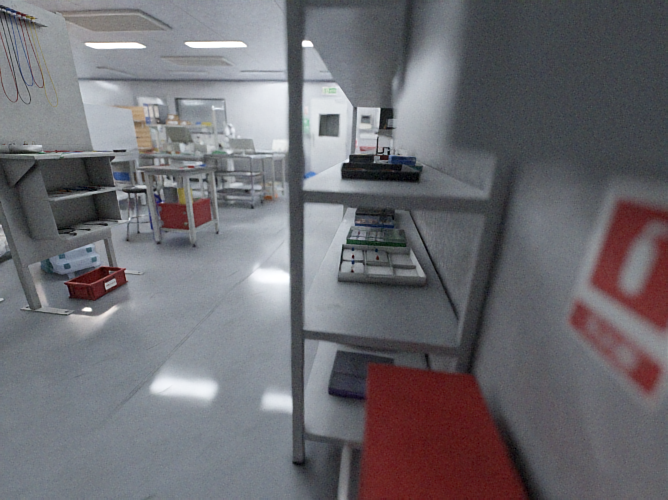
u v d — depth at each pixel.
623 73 0.135
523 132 0.148
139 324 1.799
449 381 0.672
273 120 7.646
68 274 2.331
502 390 0.637
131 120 4.468
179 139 5.570
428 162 1.765
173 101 7.850
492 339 0.706
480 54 0.142
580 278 0.428
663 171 0.145
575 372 0.425
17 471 0.999
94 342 1.631
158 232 3.123
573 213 0.454
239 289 2.256
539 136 0.148
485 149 0.153
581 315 0.421
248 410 1.251
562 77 0.139
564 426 0.439
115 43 4.773
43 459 1.038
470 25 0.139
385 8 0.602
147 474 1.002
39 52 1.801
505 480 0.475
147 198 3.178
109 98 8.066
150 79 7.738
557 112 0.144
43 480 0.975
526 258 0.581
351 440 0.979
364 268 1.291
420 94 0.228
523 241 0.597
